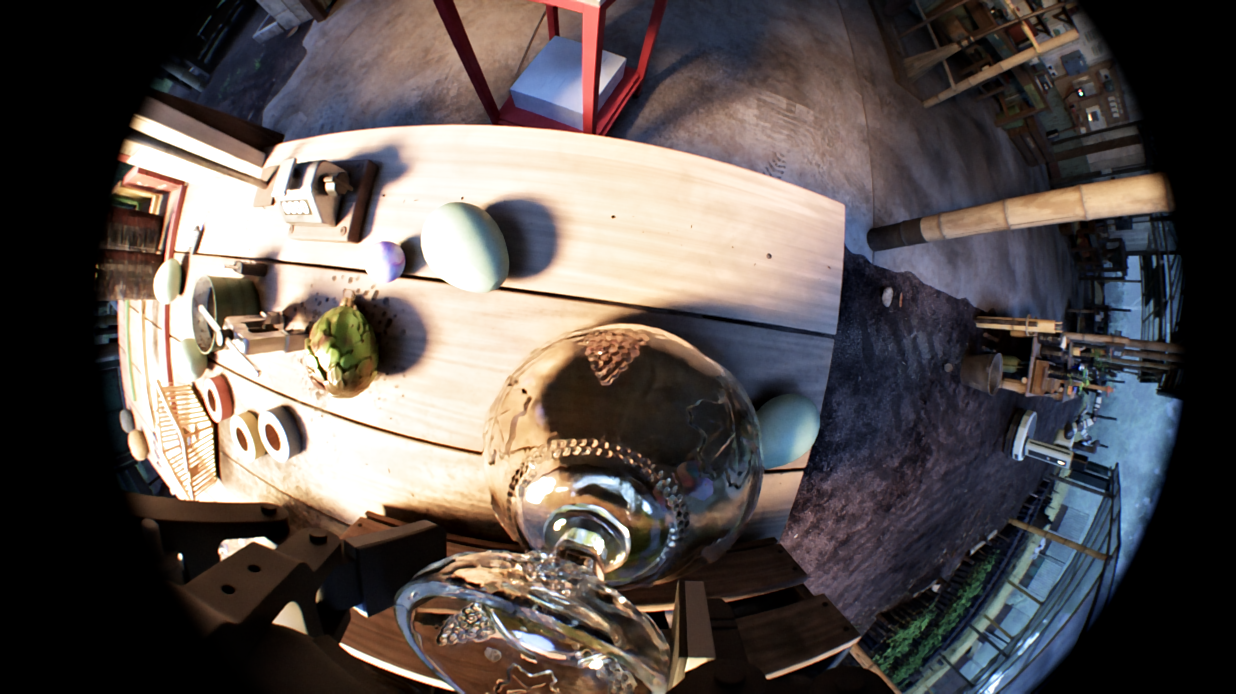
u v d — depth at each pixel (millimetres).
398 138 222
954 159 1359
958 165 1369
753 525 297
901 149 1254
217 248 172
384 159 221
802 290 290
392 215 227
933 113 1321
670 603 196
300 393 214
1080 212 268
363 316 211
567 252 255
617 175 257
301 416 215
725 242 275
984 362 1233
